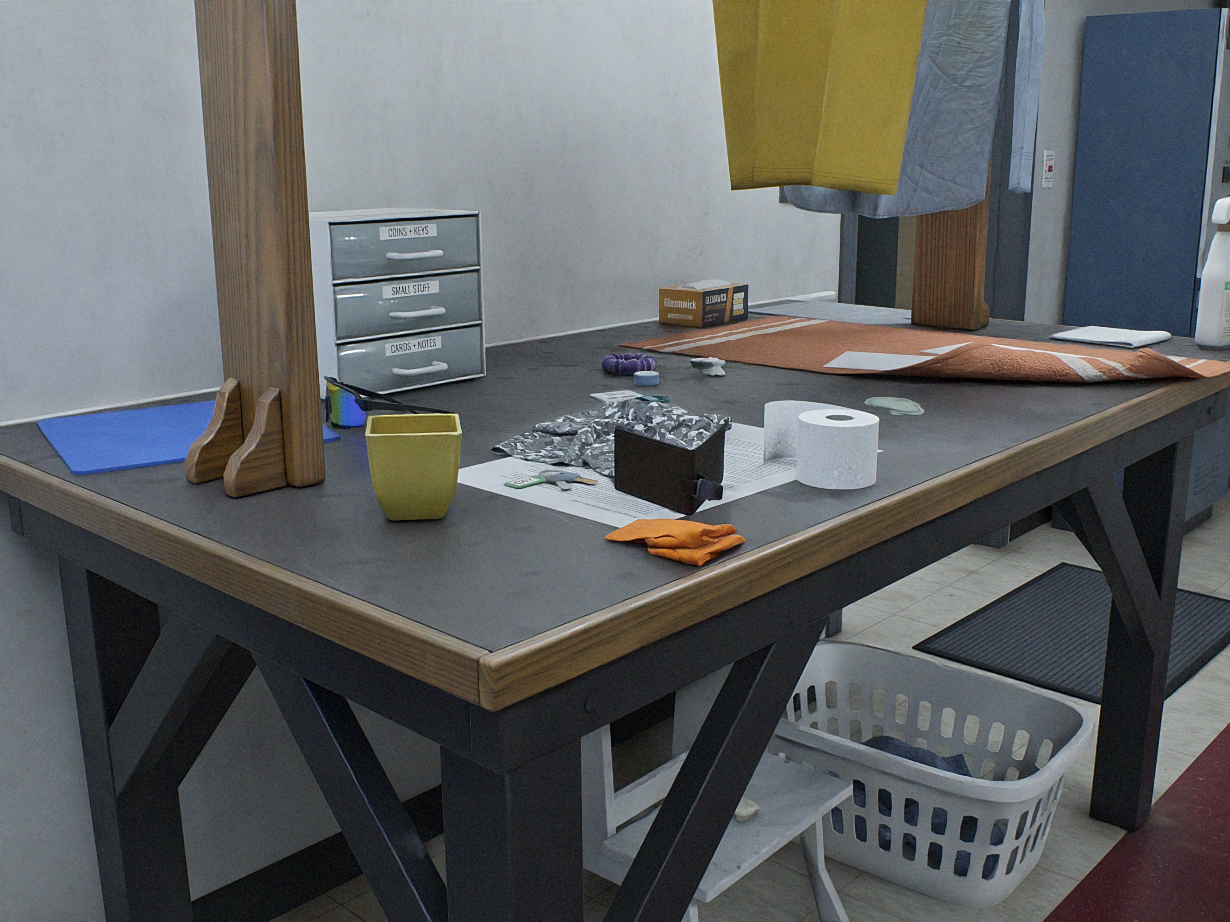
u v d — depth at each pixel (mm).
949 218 2311
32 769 1714
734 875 1757
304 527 1146
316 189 1902
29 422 1602
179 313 1769
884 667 2476
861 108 1832
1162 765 2550
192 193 1753
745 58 1986
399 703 1024
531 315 2282
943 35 2008
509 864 1026
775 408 1368
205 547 1093
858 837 2221
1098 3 3876
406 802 2242
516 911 1040
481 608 941
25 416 1630
